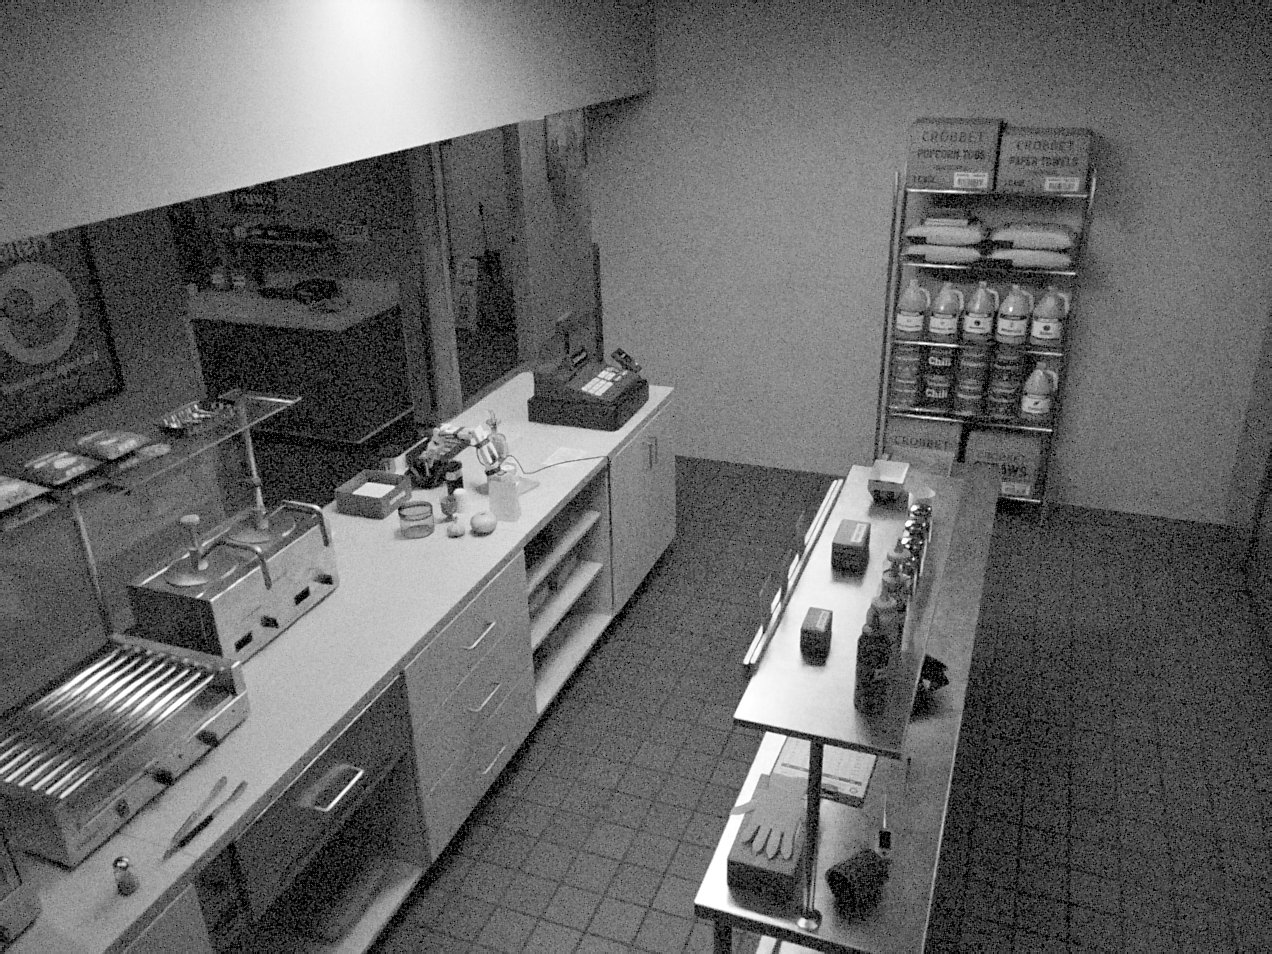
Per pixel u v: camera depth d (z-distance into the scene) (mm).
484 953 3120
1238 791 3658
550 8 4366
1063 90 4925
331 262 6853
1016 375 5309
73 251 4288
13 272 4050
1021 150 4796
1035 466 5369
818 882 2170
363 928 3068
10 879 2042
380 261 6710
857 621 2190
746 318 5963
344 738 2733
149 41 2491
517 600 3612
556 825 3596
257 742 2621
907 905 2109
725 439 6326
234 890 2429
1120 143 4928
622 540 4528
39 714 2488
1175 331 5172
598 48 4861
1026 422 5348
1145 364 5285
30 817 2213
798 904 2119
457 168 9434
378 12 3294
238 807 2409
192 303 6758
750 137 5542
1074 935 3121
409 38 3466
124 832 2346
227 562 2948
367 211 6594
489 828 3592
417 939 3174
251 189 6842
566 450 4276
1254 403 5005
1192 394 5262
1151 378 5302
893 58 5135
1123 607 4760
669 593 4981
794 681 2004
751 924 2095
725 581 5069
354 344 6368
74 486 2544
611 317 6272
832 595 2288
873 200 5444
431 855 3268
